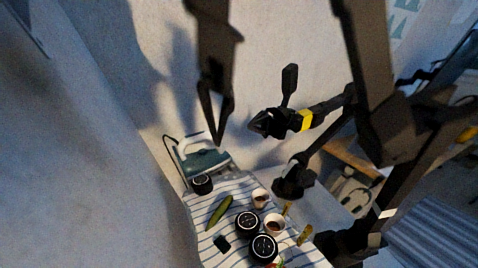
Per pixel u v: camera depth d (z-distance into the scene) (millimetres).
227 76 106
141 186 303
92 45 317
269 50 487
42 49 167
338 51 612
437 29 811
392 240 1369
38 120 128
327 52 592
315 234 512
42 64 161
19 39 143
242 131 661
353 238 381
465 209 1620
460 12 804
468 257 1261
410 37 755
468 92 1206
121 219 189
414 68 969
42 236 96
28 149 110
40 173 111
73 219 123
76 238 119
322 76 661
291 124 382
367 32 103
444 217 1541
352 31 106
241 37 109
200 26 85
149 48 359
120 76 368
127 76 374
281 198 634
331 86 729
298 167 538
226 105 156
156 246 259
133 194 252
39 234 95
